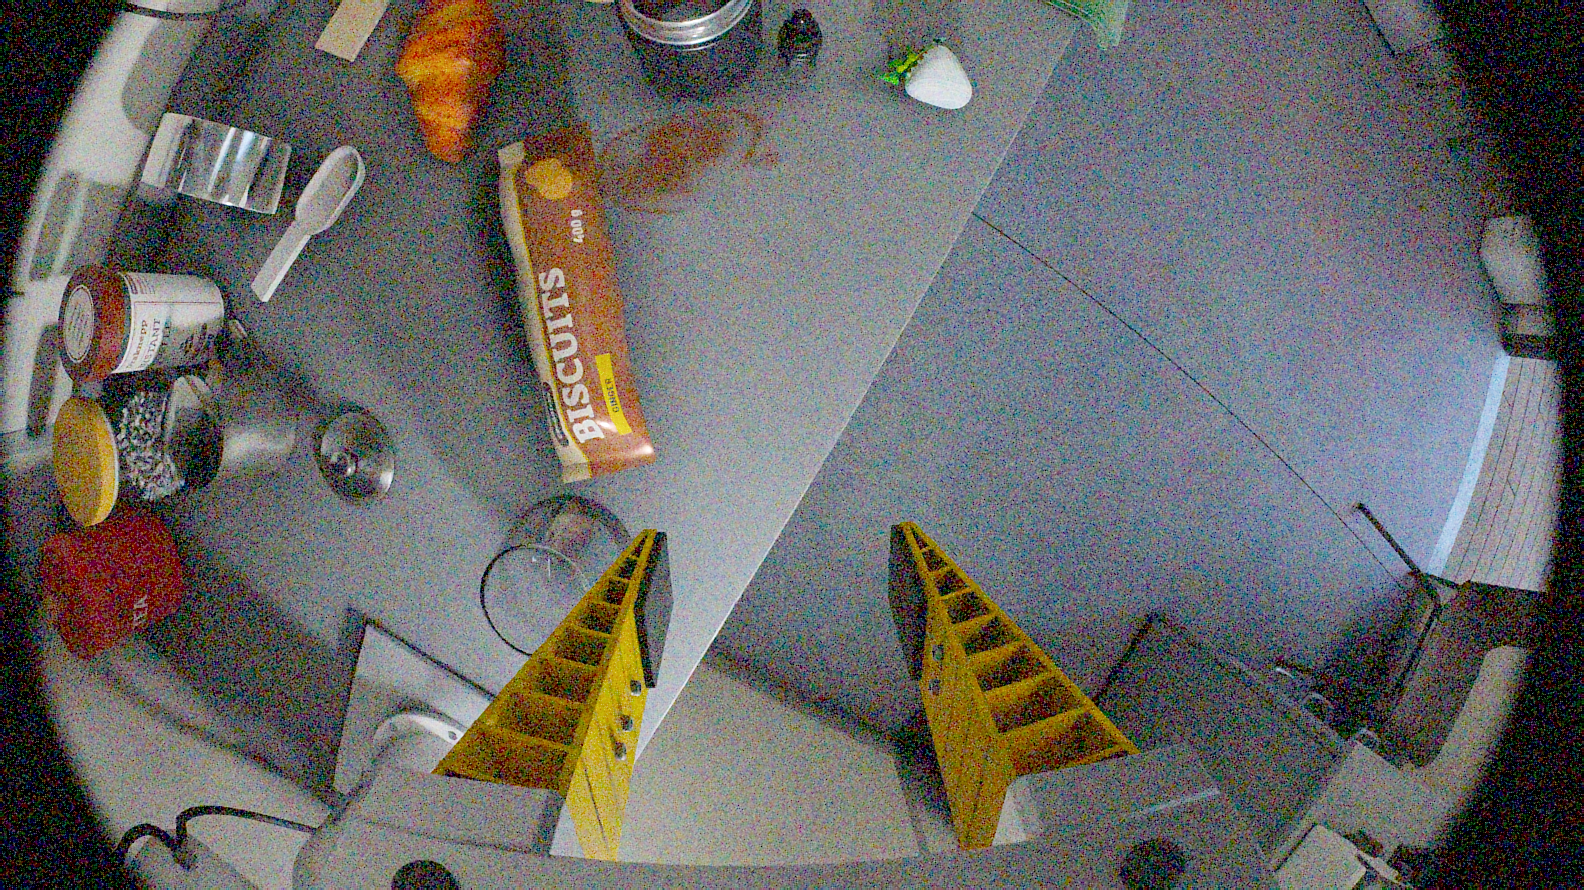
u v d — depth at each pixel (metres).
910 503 1.394
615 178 0.438
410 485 0.461
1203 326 1.356
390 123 0.428
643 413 0.433
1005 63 0.430
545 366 0.393
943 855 0.053
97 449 0.324
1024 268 1.339
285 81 0.418
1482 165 1.288
